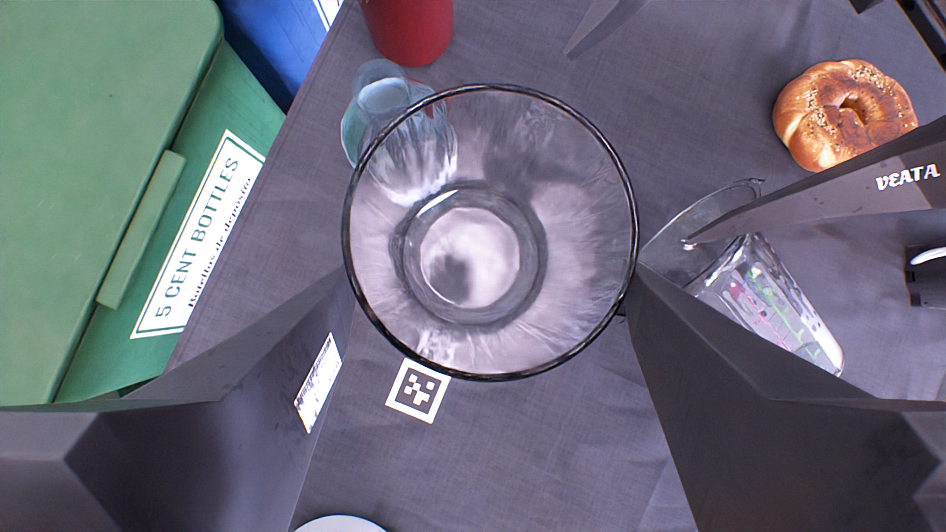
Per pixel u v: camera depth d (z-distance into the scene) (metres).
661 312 0.103
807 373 0.077
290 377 0.095
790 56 0.426
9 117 0.515
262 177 0.410
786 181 0.421
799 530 0.067
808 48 0.427
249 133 0.706
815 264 0.418
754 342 0.086
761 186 0.420
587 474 0.405
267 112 0.731
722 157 0.421
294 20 0.682
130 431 0.058
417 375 0.405
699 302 0.100
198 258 0.713
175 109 0.520
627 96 0.421
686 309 0.098
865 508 0.056
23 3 0.521
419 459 0.403
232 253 0.407
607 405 0.408
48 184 0.513
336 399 0.403
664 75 0.423
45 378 0.503
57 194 0.512
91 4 0.523
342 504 0.399
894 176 0.125
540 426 0.406
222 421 0.075
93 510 0.054
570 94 0.420
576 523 0.403
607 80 0.421
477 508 0.402
